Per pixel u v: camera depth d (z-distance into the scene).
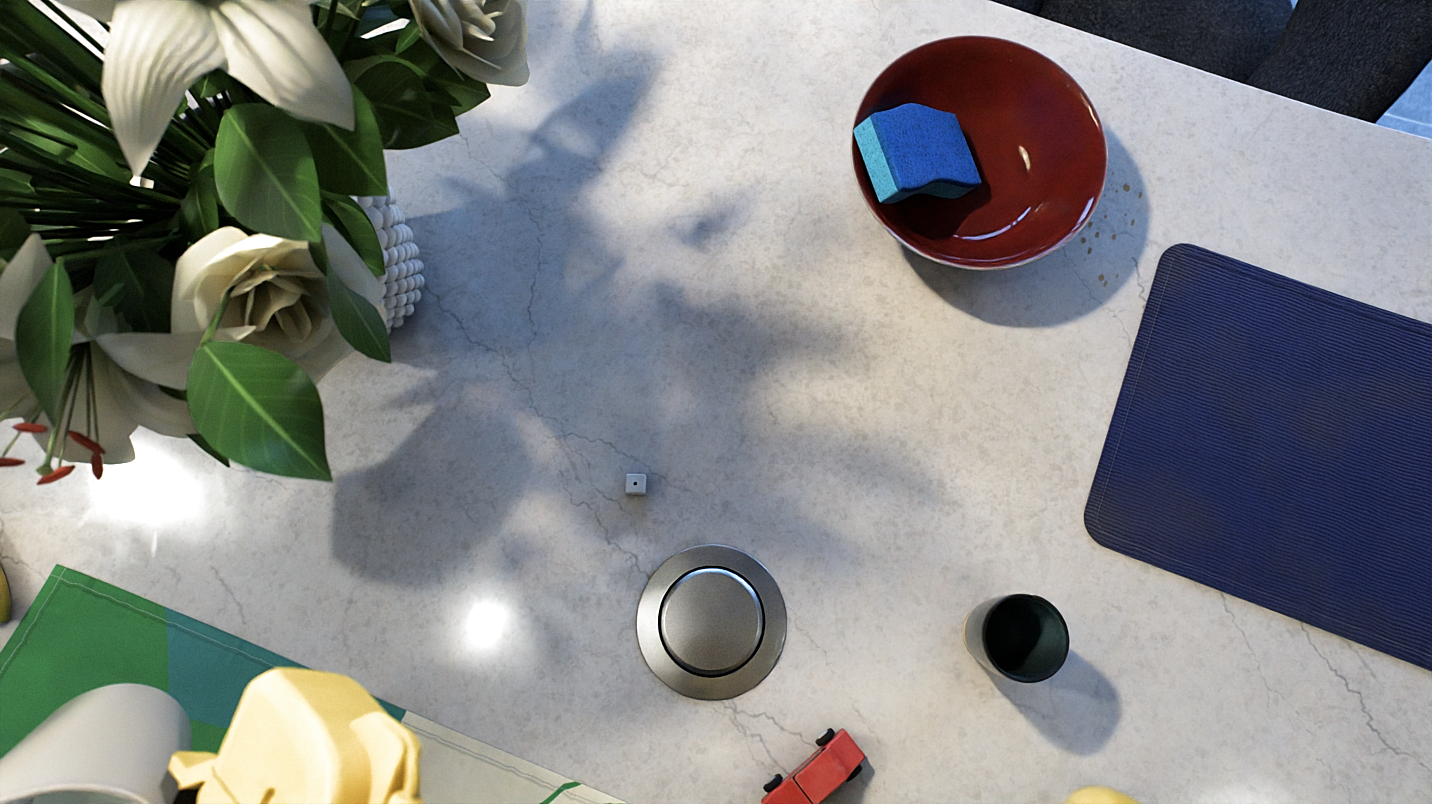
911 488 0.754
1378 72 1.031
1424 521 0.746
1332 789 0.702
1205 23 1.173
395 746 0.296
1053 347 0.781
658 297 0.792
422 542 0.744
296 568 0.740
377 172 0.414
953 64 0.774
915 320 0.787
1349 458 0.757
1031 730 0.711
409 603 0.733
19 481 0.756
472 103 0.531
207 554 0.742
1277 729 0.712
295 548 0.743
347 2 0.515
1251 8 1.180
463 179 0.817
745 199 0.813
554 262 0.799
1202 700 0.716
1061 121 0.767
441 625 0.729
